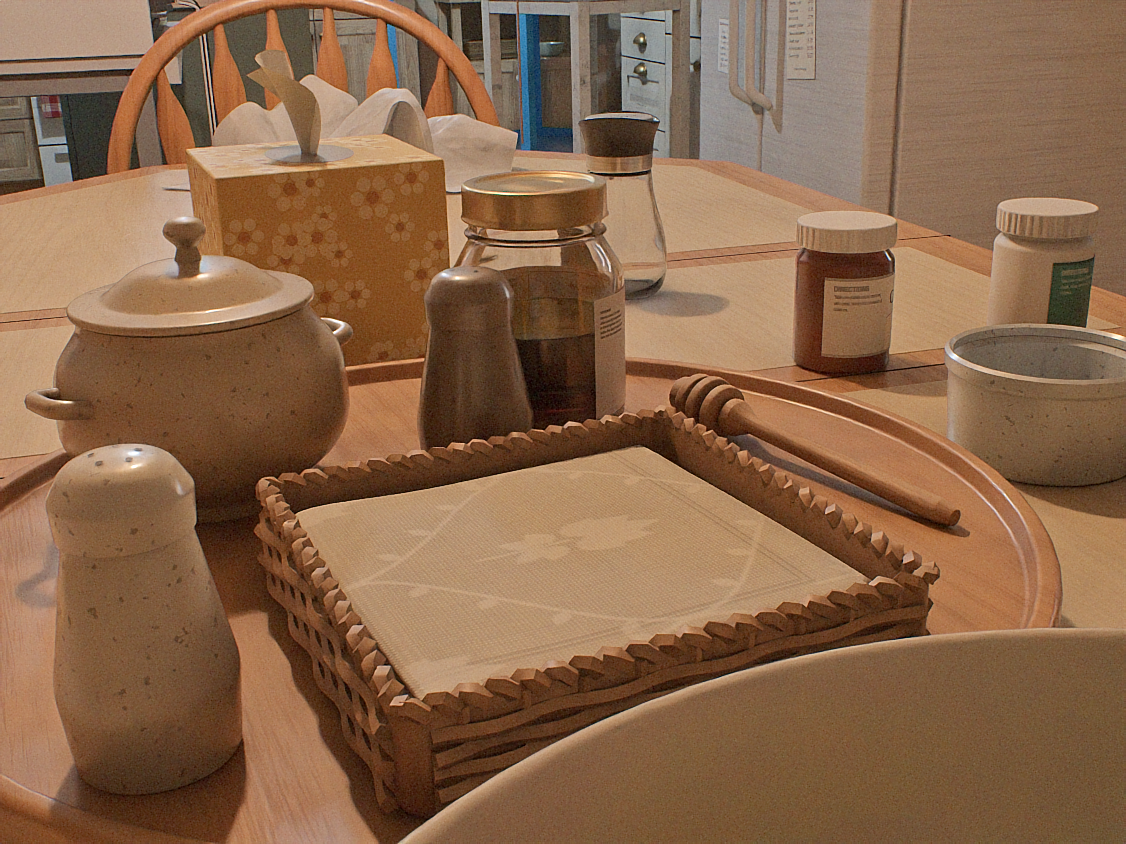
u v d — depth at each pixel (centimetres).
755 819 23.2
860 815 23.9
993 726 24.4
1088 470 54.8
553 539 37.3
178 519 29.1
